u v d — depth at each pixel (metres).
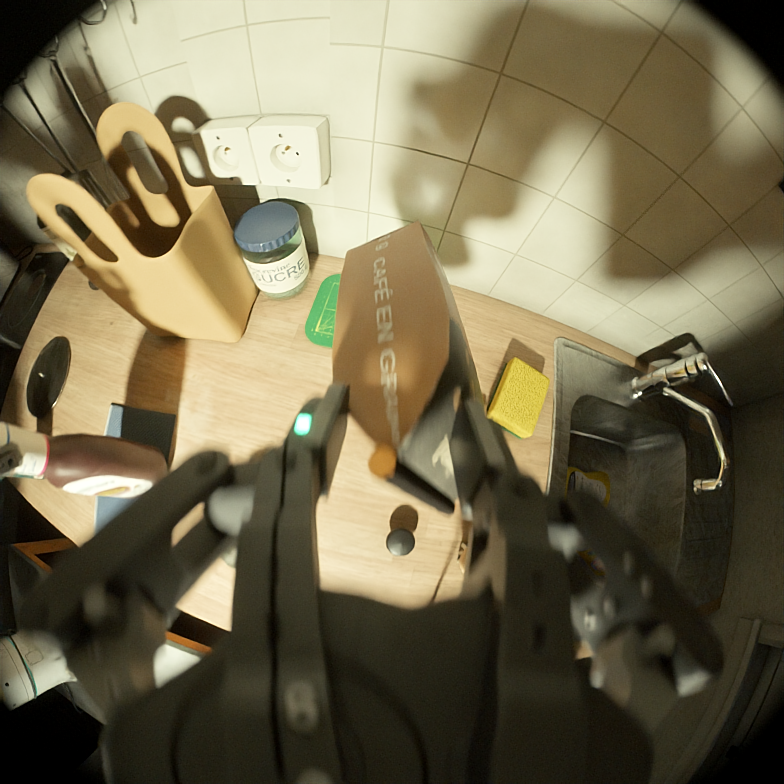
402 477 0.089
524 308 0.461
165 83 0.135
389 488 0.355
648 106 0.110
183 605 0.268
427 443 0.098
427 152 0.240
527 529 0.052
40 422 0.283
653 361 0.471
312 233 0.393
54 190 0.084
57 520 0.250
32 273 0.343
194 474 0.051
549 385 0.427
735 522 0.411
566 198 0.245
